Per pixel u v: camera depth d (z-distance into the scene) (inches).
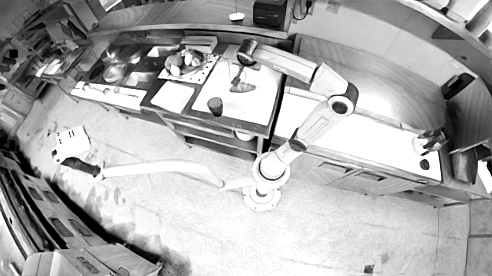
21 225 23.52
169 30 48.80
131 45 51.57
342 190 63.82
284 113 36.74
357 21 31.18
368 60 35.31
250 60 16.28
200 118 36.68
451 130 34.41
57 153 9.67
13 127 79.60
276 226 59.42
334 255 53.62
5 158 50.49
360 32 33.36
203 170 17.55
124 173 14.85
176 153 72.00
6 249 18.18
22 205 30.52
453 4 12.60
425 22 22.81
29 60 70.33
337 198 62.63
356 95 13.33
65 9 39.09
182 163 15.69
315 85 14.20
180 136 60.98
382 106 33.53
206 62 44.17
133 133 76.79
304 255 54.47
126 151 72.84
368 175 40.70
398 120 33.12
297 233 58.02
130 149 73.23
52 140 77.30
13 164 53.42
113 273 31.06
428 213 55.91
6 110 69.28
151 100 38.08
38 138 78.72
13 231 22.04
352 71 34.09
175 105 37.60
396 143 33.25
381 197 61.44
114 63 48.40
